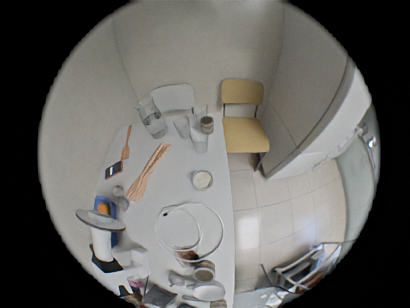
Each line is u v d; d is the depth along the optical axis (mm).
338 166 927
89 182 310
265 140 799
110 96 455
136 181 349
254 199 956
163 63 569
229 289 124
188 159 421
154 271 166
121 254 177
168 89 725
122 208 273
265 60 538
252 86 740
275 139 823
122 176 385
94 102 324
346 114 166
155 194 346
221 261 210
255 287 325
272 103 781
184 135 492
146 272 137
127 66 492
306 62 251
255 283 373
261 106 966
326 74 163
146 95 801
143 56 467
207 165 403
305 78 326
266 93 822
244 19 249
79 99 195
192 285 132
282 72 511
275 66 562
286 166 683
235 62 596
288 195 923
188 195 344
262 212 871
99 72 266
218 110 1034
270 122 876
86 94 237
